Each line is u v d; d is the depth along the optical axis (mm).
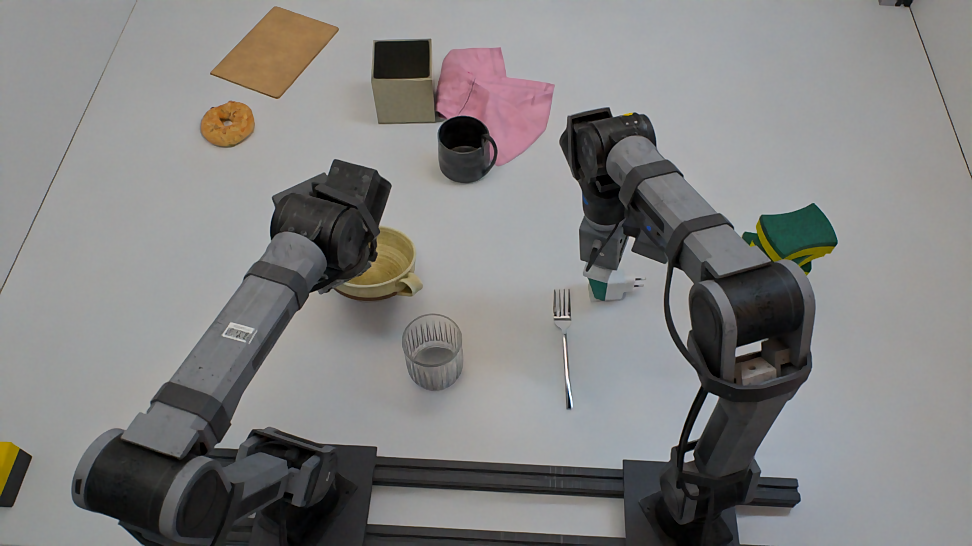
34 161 1201
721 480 751
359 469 960
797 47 1444
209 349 604
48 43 1222
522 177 1266
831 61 1425
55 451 1006
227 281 1150
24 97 1169
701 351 644
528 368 1079
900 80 1400
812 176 1274
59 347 1087
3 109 1123
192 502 540
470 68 1400
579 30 1463
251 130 1299
